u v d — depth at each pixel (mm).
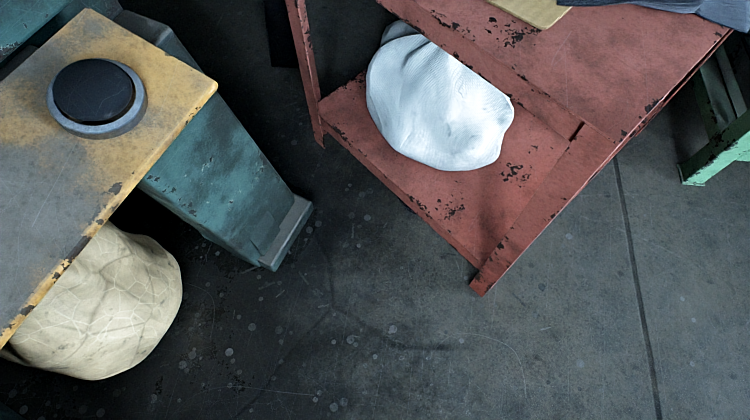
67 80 356
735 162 1125
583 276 985
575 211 1061
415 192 927
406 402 867
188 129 570
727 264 997
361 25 1361
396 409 861
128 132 382
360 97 1048
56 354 675
